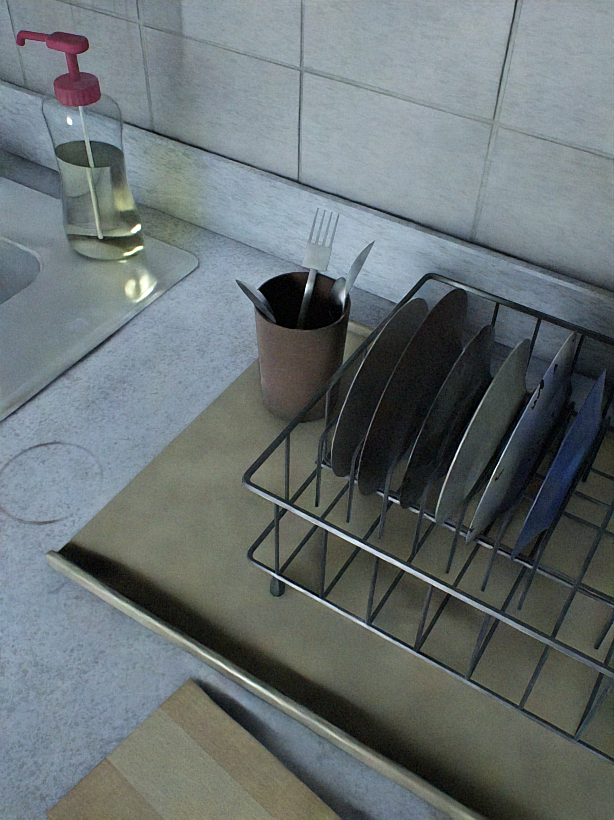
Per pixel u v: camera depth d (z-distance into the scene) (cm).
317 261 73.1
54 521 69.5
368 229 87.7
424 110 77.8
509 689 59.4
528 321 83.7
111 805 53.1
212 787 54.0
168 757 55.3
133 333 87.3
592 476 74.0
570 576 66.4
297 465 74.1
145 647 61.5
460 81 74.1
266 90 86.2
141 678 59.8
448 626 62.9
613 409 81.0
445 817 53.5
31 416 78.2
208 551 67.2
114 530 68.4
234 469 73.5
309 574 65.9
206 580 65.2
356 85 80.2
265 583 65.2
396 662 60.7
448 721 57.6
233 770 54.8
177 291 92.7
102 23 92.9
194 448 75.2
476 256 82.3
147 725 56.8
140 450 75.5
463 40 71.7
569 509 71.3
